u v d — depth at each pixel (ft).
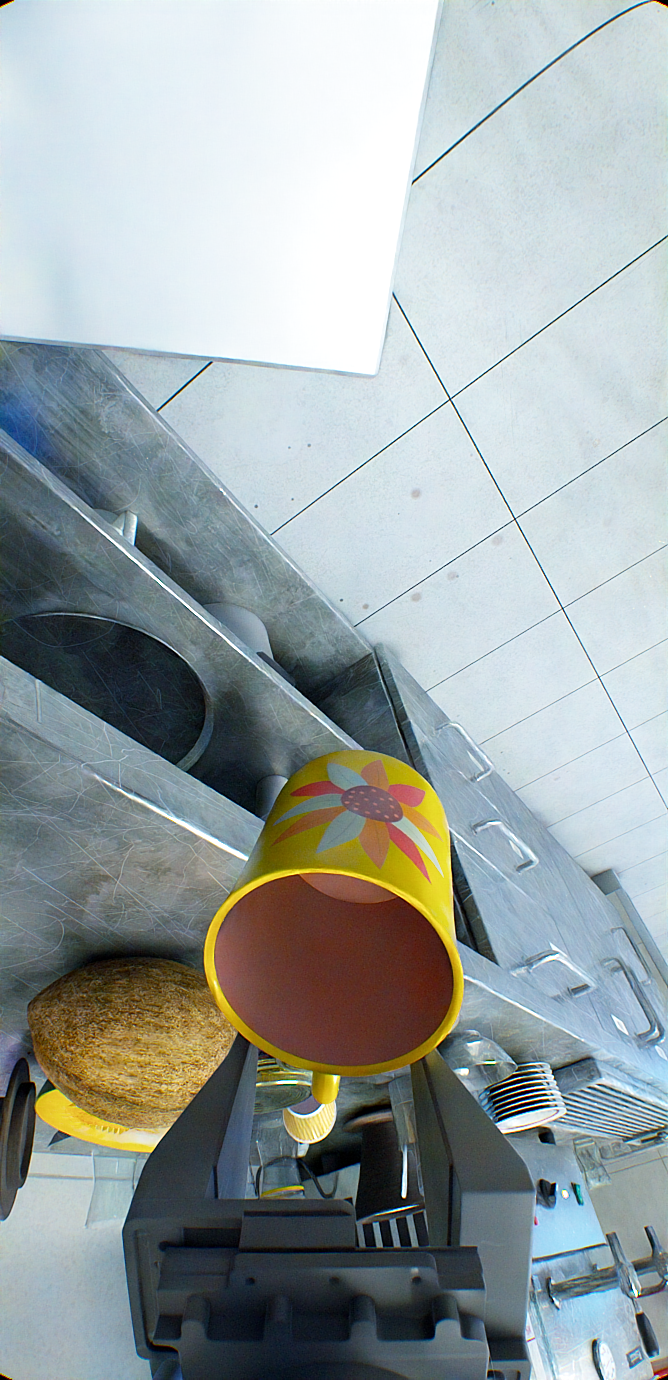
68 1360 2.095
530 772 6.146
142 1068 1.163
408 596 4.395
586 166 2.837
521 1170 0.532
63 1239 2.334
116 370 2.627
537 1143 3.650
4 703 0.882
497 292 3.147
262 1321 0.459
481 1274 0.469
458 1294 0.460
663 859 8.035
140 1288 0.509
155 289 0.482
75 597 2.092
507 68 2.551
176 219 0.454
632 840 7.518
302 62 0.407
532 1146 3.568
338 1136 3.076
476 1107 0.601
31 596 2.060
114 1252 2.462
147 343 0.507
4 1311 2.037
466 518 4.038
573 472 3.934
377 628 4.549
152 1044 1.184
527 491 3.974
